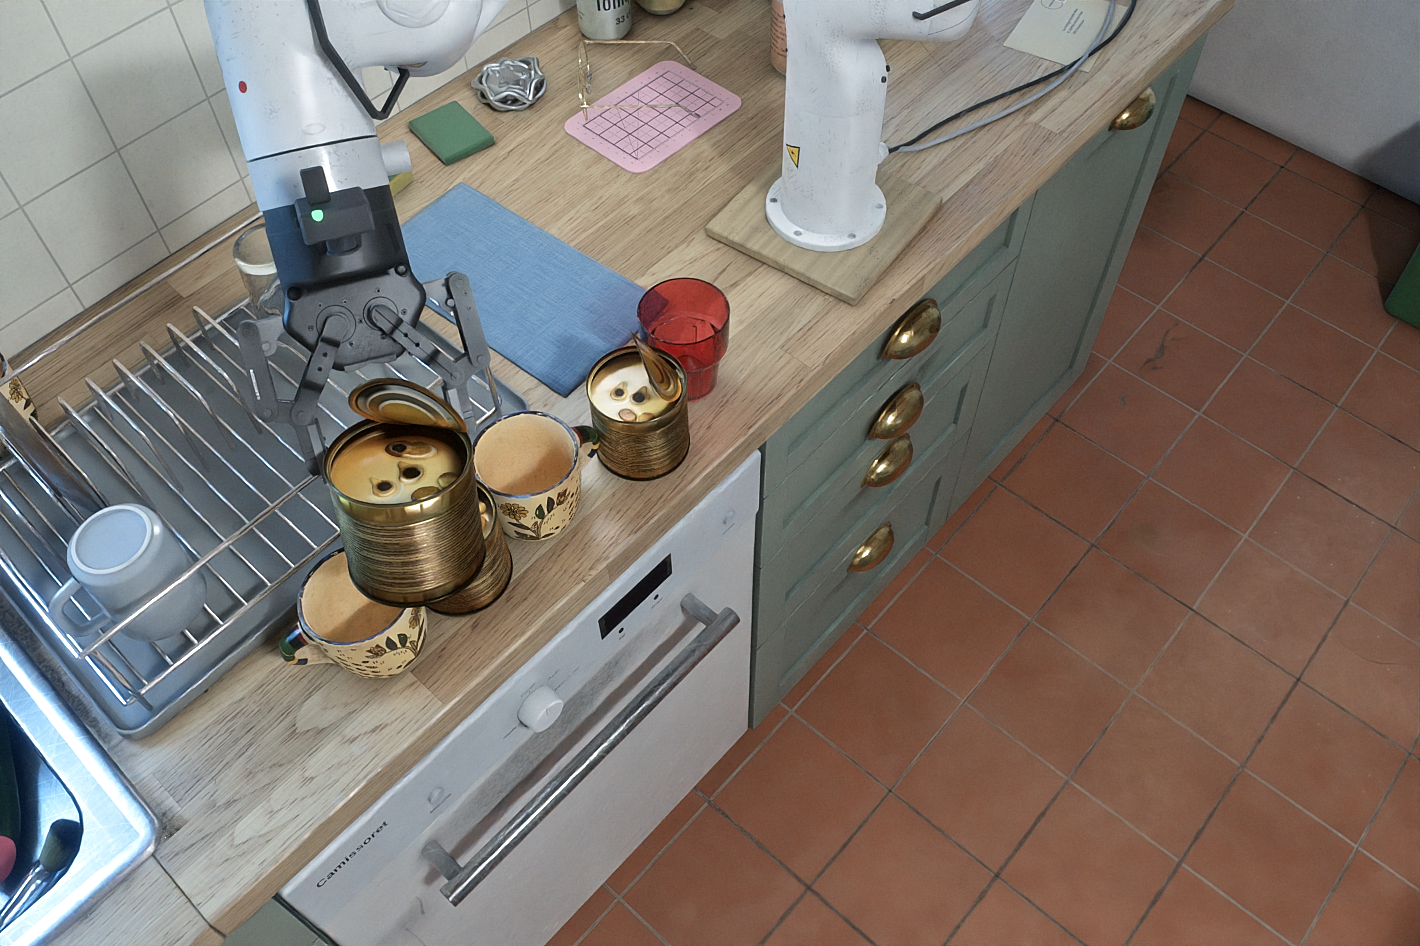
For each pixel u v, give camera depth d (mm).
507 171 1274
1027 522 2070
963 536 2055
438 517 660
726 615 1210
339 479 676
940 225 1211
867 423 1380
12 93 986
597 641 1107
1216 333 2328
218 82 1139
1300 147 2667
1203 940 1641
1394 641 1914
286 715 900
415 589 687
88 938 800
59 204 1079
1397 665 1888
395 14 599
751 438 1065
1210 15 1444
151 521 864
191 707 905
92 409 1051
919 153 1280
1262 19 2538
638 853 1736
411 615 874
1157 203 2558
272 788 865
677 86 1355
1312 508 2075
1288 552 2022
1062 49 1390
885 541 1643
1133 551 2030
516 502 925
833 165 1099
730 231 1191
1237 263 2445
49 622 825
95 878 822
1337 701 1854
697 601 1223
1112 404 2224
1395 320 2343
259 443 1053
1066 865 1711
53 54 995
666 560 1124
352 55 614
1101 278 1876
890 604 1978
